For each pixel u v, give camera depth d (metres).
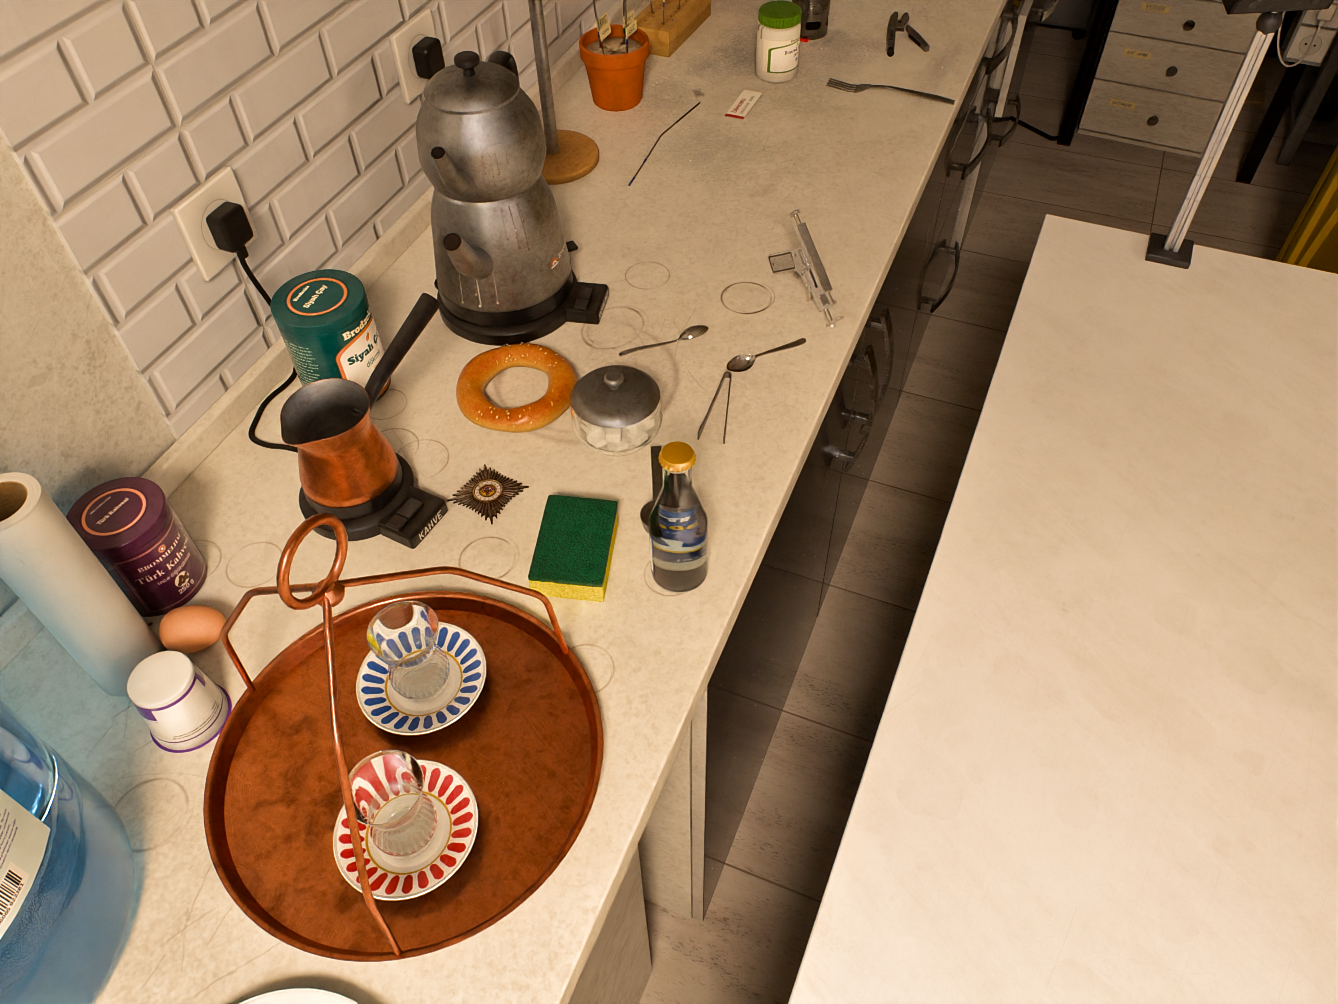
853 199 1.346
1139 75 2.886
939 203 1.822
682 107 1.518
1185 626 1.047
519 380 1.129
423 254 1.291
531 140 1.026
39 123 0.800
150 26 0.870
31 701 0.876
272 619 0.926
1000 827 0.913
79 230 0.861
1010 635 1.046
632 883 1.170
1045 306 1.393
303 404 0.946
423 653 0.791
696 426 1.074
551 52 1.537
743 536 0.974
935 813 0.923
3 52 0.758
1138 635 1.042
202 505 1.020
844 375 1.272
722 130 1.471
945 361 2.456
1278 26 1.198
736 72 1.585
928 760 0.957
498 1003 0.706
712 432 1.068
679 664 0.883
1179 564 1.099
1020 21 2.121
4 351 0.834
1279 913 0.857
